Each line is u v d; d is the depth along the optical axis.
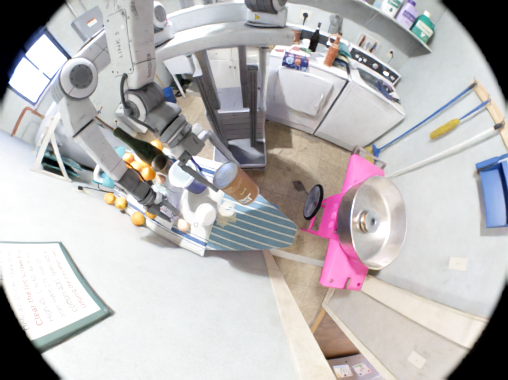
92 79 0.088
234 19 0.232
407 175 0.682
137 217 0.448
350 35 0.609
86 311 0.052
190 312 0.184
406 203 0.654
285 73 0.858
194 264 0.398
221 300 0.261
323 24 0.625
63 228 0.131
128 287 0.158
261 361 0.111
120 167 0.239
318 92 0.923
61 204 0.181
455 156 0.243
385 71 0.657
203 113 1.676
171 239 0.484
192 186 0.426
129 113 0.134
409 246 0.525
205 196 0.521
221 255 0.589
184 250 0.475
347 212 0.551
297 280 1.245
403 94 0.655
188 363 0.078
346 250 0.565
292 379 0.076
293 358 0.115
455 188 0.250
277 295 0.337
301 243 1.329
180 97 1.777
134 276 0.197
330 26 0.590
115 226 0.341
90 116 0.124
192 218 0.504
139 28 0.054
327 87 0.835
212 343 0.129
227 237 0.491
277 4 0.136
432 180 0.437
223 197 0.522
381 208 0.652
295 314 0.249
